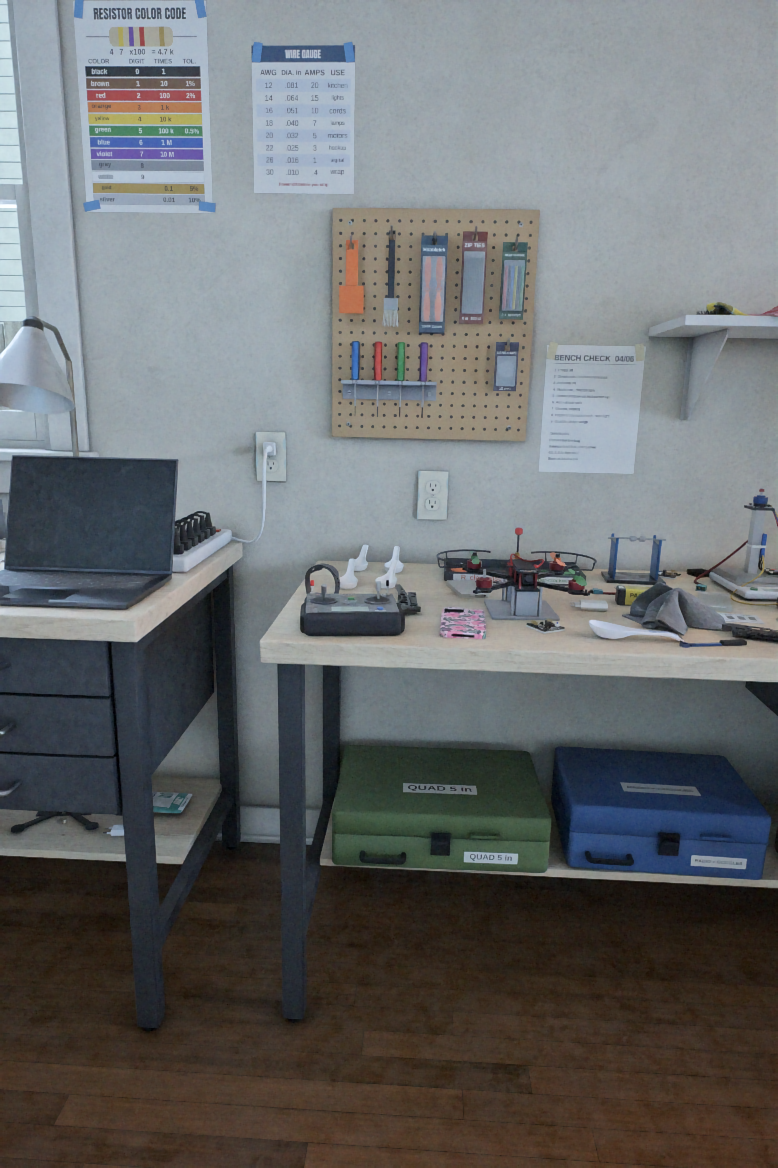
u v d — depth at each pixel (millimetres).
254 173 1643
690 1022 1449
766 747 1897
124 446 1801
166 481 1425
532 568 1357
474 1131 1222
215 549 1674
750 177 1595
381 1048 1375
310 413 1760
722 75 1554
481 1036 1406
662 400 1712
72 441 1663
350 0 1557
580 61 1561
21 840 1663
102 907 1740
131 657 1221
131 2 1578
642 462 1747
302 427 1768
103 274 1711
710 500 1759
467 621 1295
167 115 1625
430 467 1775
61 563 1423
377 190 1639
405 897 1799
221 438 1784
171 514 1420
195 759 1988
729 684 1863
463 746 1939
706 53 1546
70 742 1253
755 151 1583
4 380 1382
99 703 1233
